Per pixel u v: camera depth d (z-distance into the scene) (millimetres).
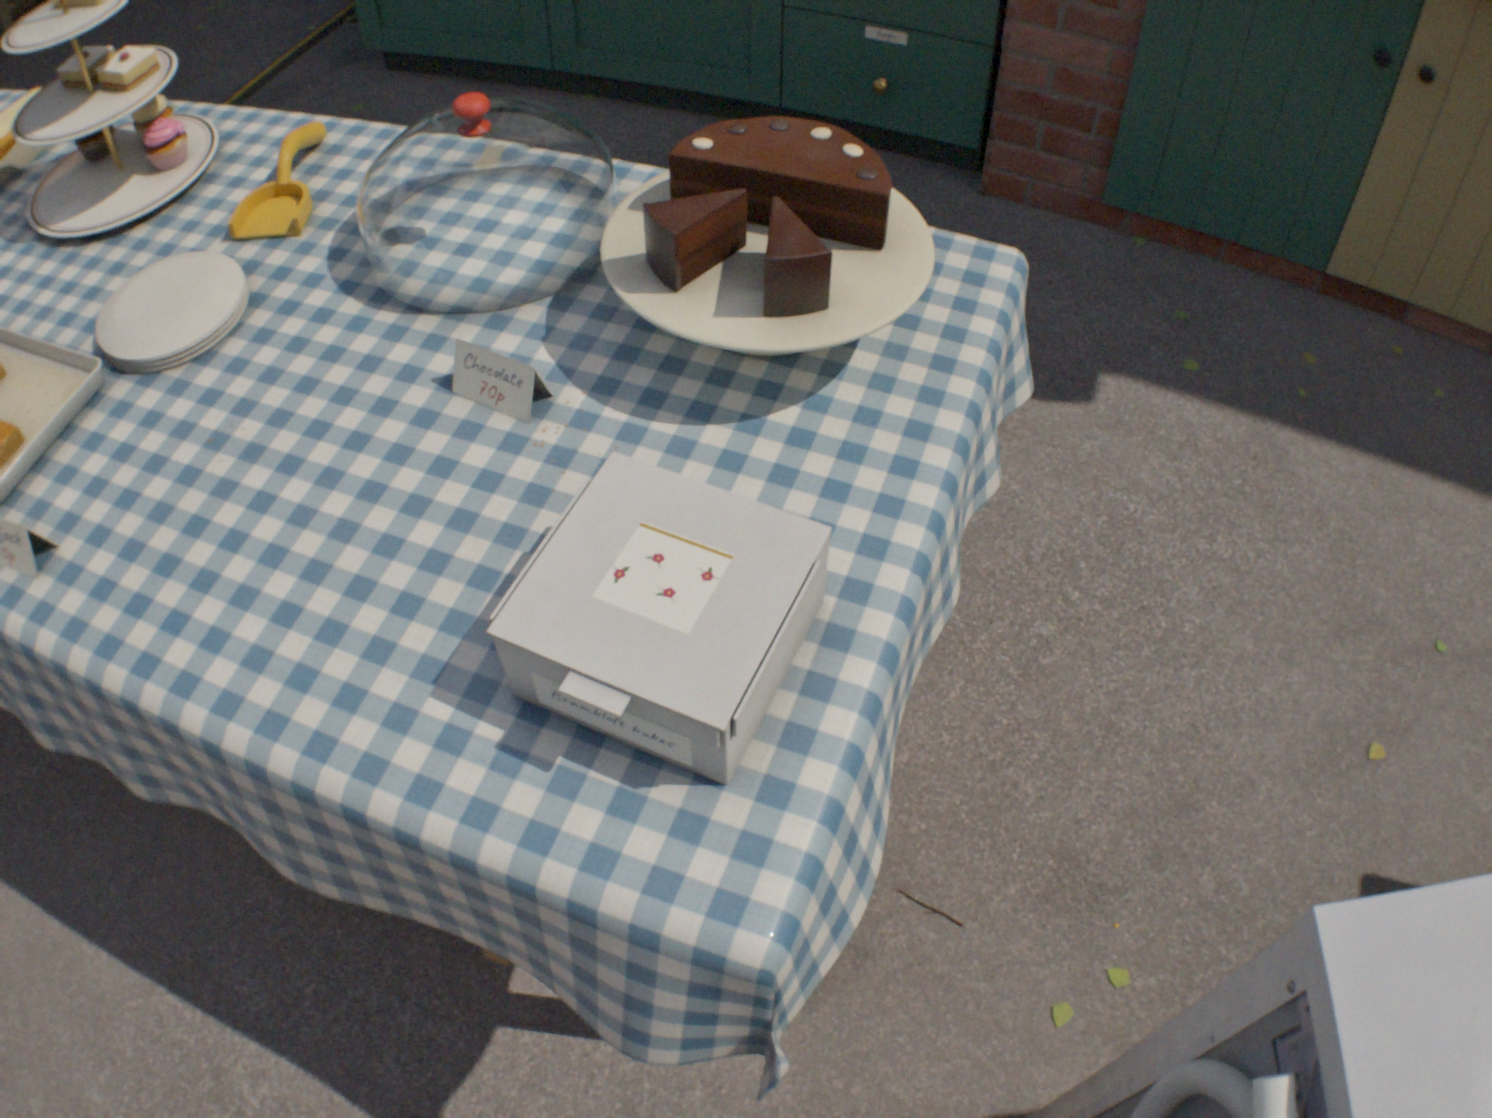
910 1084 1307
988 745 1603
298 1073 1295
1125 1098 847
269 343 1042
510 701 806
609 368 1012
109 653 824
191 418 982
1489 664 1666
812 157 958
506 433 964
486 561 882
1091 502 1878
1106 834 1514
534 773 772
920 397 990
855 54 2291
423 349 1031
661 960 725
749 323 914
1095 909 1446
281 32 3014
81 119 1091
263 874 1467
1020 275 1107
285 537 896
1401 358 2131
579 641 732
